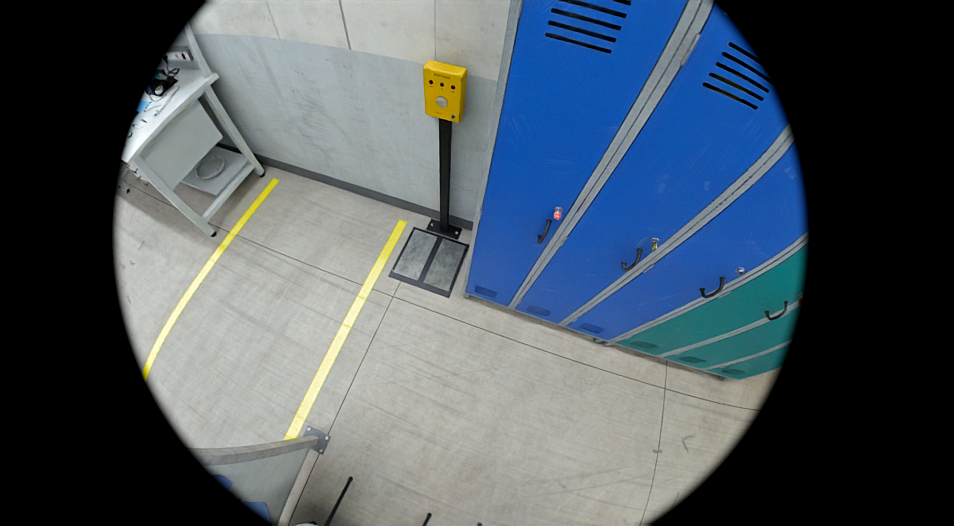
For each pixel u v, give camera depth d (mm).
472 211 1941
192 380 1520
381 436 1479
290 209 2157
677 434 1518
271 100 1673
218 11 1210
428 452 1454
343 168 2029
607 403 1609
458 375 1658
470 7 951
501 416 1560
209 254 1935
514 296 1569
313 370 1622
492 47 1046
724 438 1485
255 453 891
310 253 1987
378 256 2004
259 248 1983
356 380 1612
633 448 1486
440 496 1352
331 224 2111
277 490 1099
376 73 1300
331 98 1515
